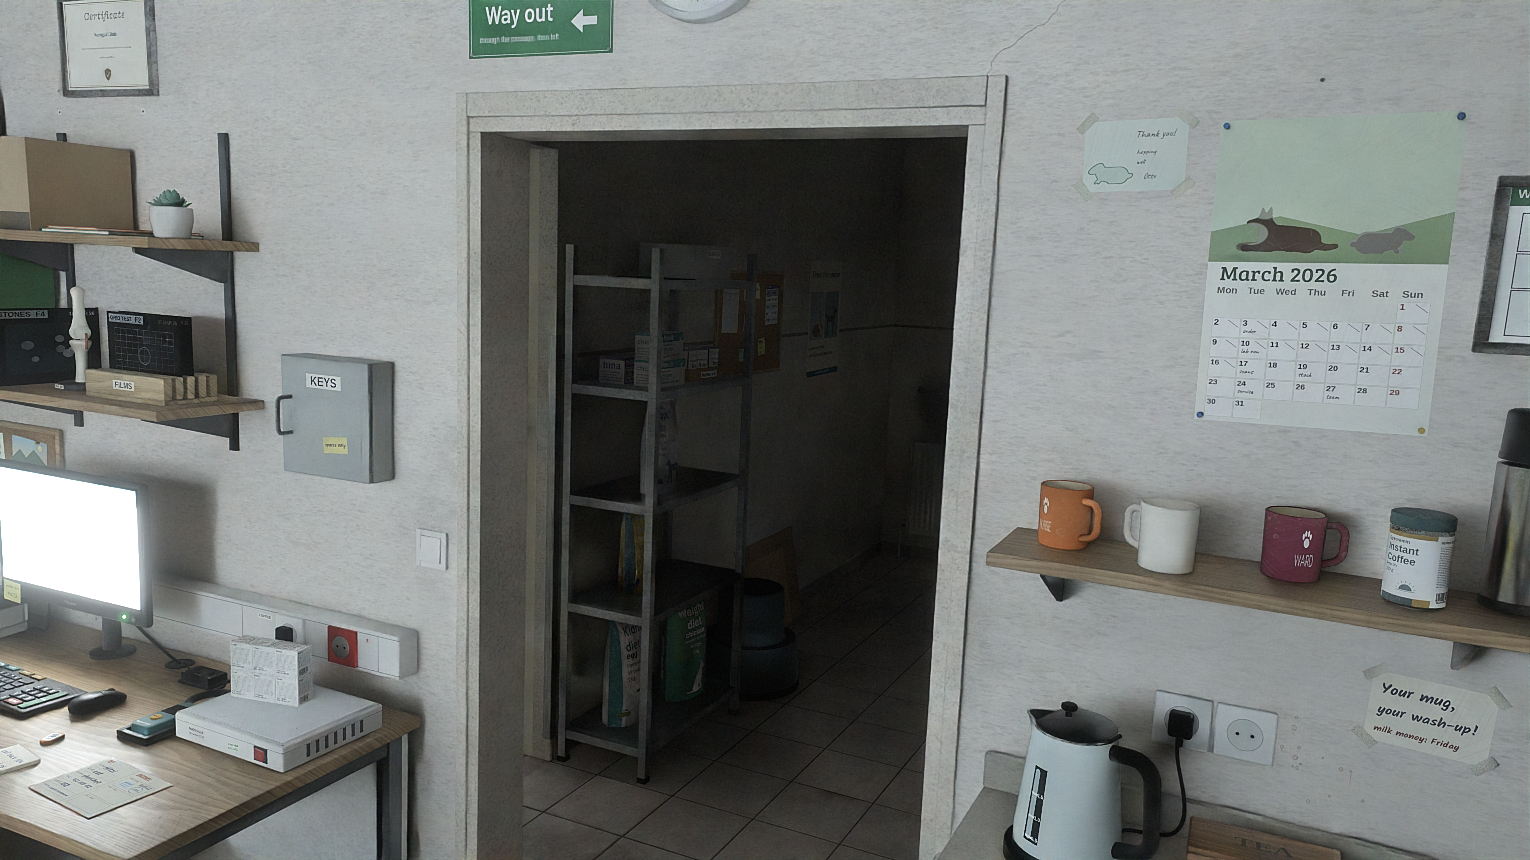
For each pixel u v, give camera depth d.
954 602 1.885
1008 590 1.853
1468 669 1.577
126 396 2.468
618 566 4.161
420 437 2.386
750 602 4.510
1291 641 1.672
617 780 3.773
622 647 3.874
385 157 2.335
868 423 6.479
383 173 2.342
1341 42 1.554
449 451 2.355
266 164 2.487
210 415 2.456
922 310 6.613
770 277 5.057
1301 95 1.582
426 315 2.338
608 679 3.884
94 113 2.712
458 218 2.255
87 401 2.435
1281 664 1.682
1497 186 1.487
